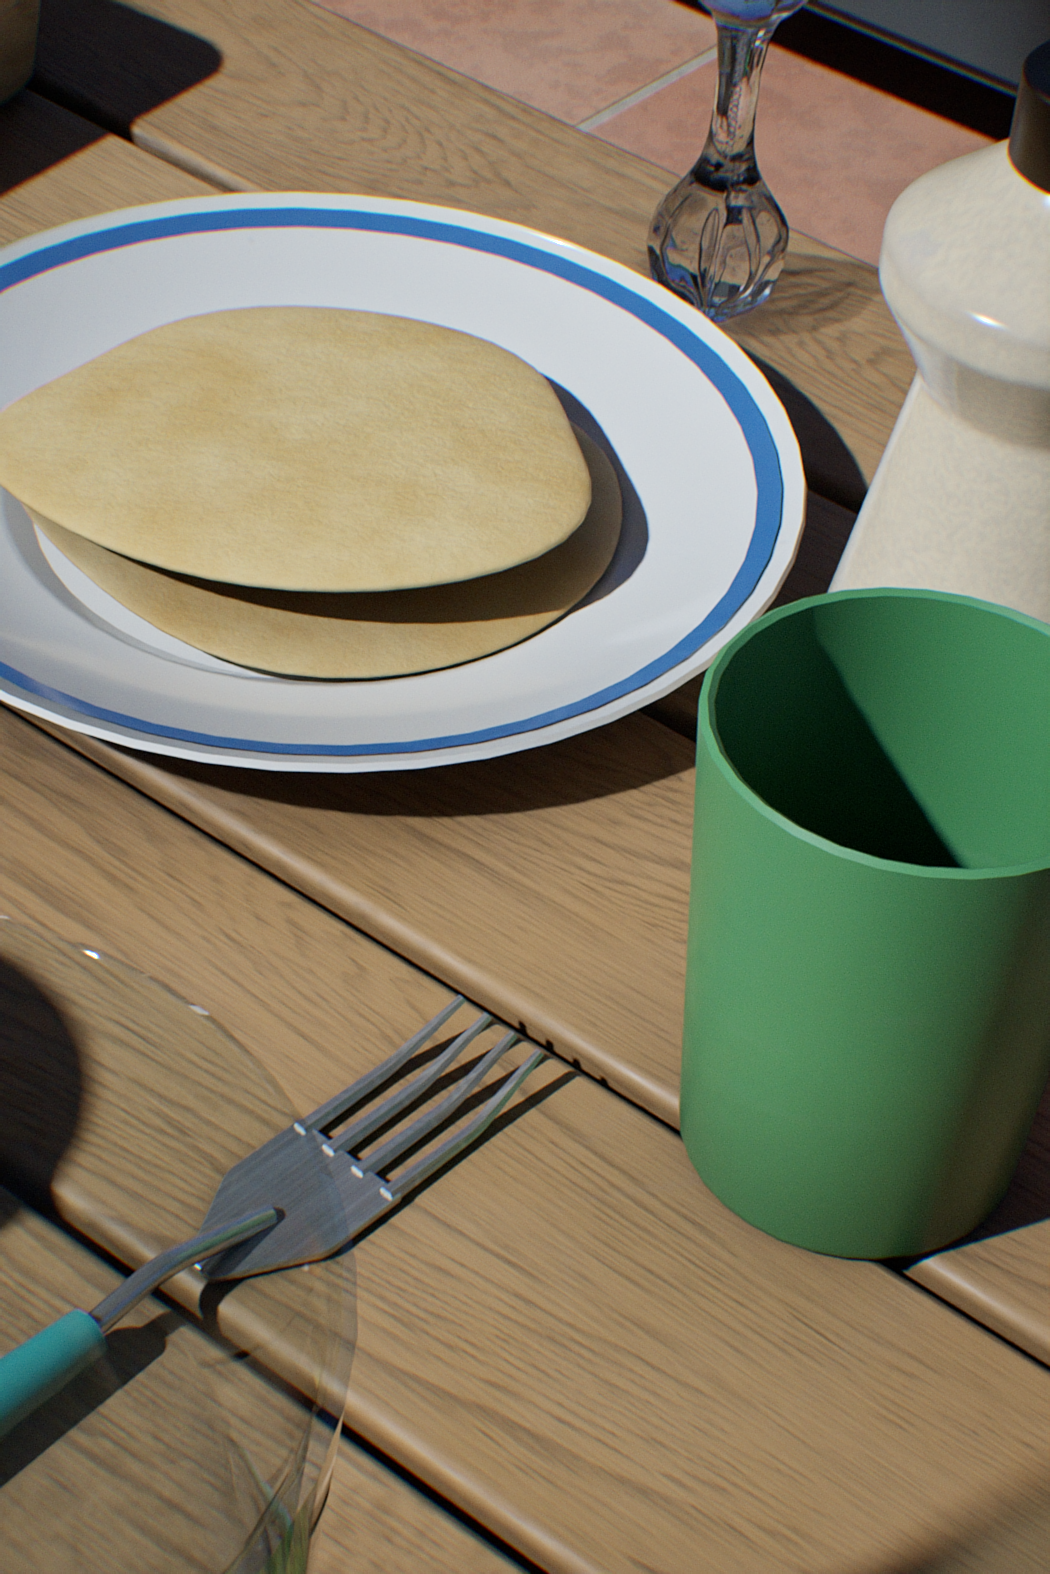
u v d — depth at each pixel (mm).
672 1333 528
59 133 809
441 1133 559
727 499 683
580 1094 568
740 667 518
